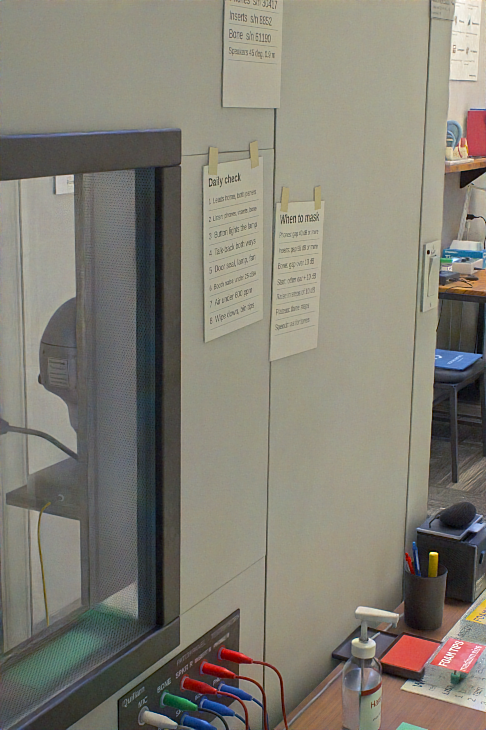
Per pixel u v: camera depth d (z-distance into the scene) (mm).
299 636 1699
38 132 1052
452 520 2030
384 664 1770
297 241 1532
